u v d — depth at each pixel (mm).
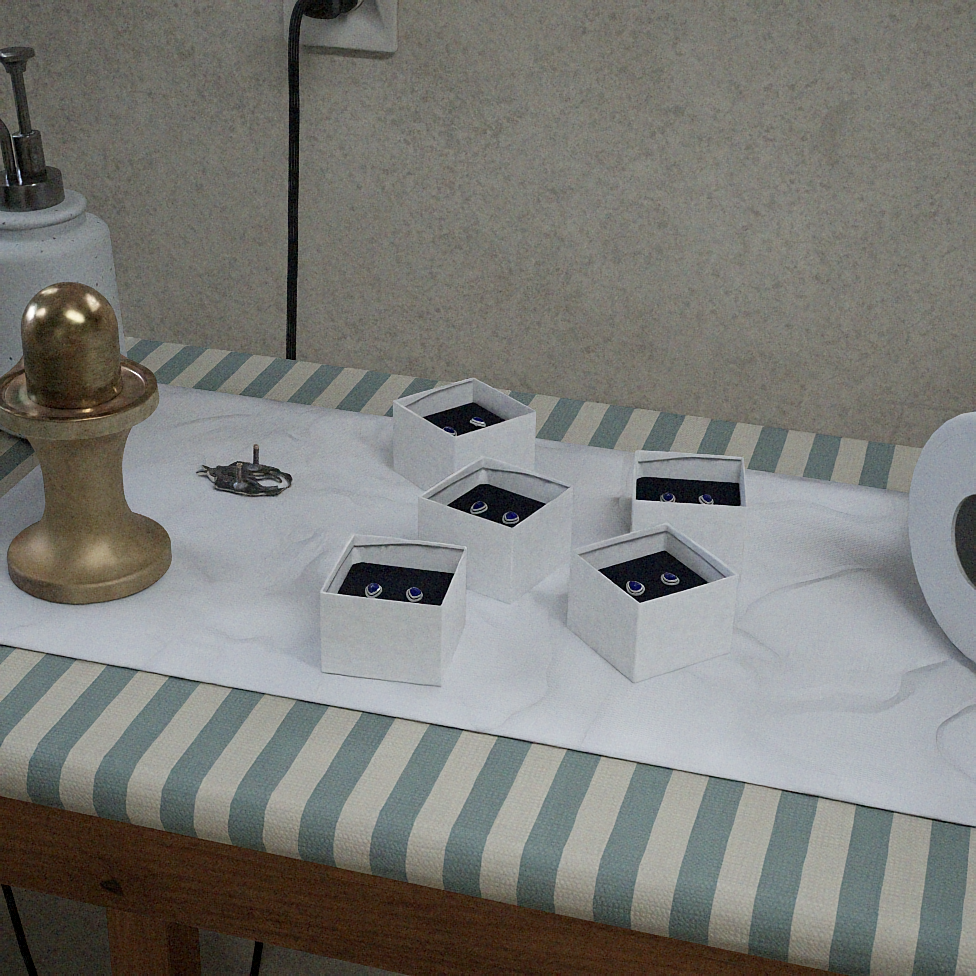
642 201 1055
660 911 640
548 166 1062
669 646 746
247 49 1083
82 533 793
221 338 1177
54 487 788
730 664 759
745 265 1054
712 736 713
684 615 742
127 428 765
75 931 1459
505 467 836
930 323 1038
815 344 1063
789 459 939
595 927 677
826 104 1000
